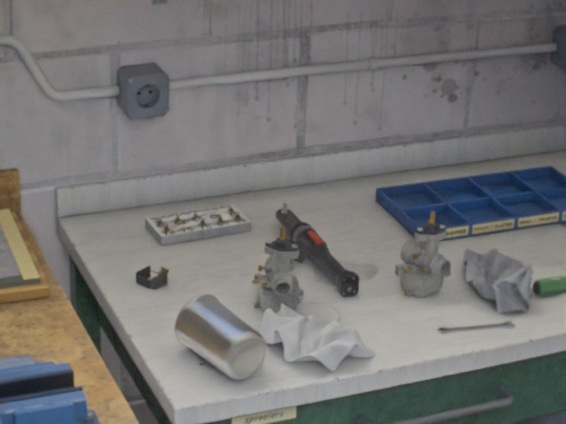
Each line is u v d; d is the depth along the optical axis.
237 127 2.322
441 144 2.475
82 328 1.885
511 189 2.406
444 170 2.480
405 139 2.468
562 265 2.158
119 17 2.166
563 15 2.491
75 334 1.870
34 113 2.173
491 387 1.983
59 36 2.139
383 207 2.321
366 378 1.854
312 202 2.335
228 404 1.783
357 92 2.387
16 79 2.139
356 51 2.355
